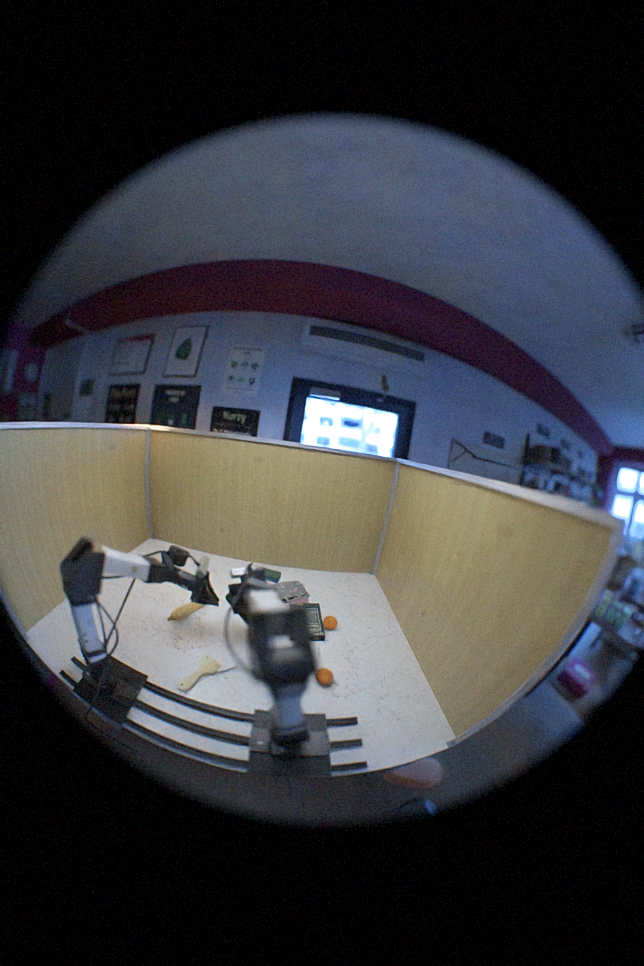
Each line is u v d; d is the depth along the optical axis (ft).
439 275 2.898
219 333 4.375
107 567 0.883
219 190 1.074
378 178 1.040
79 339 3.296
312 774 0.477
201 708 0.856
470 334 3.870
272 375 4.756
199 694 1.009
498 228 1.202
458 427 5.559
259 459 3.358
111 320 3.271
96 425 1.738
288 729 0.661
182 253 2.362
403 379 5.157
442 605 1.789
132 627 1.351
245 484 3.391
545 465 5.806
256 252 2.831
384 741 0.826
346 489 3.583
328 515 3.617
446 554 1.969
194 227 1.747
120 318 3.364
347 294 3.521
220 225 1.889
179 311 3.918
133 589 1.903
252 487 3.411
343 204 1.644
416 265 2.819
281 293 3.630
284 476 3.442
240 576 1.896
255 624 0.802
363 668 1.736
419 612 2.142
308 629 0.872
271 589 1.510
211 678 1.239
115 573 0.951
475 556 1.550
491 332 3.924
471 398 5.486
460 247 1.973
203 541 3.450
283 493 3.481
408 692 1.376
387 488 3.659
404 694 1.356
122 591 1.757
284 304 4.079
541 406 5.934
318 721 1.007
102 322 3.160
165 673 1.055
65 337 2.825
